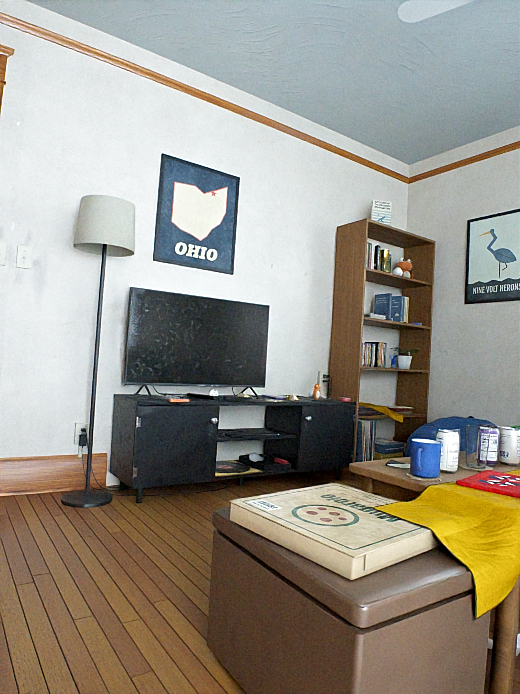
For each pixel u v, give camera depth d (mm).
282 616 901
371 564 827
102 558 1676
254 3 2304
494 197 3396
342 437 3053
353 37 2507
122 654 1133
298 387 3382
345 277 3433
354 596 759
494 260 3351
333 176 3563
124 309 2665
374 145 3751
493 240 3366
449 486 1211
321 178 3495
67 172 2481
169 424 2374
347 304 3397
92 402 2343
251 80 2973
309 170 3429
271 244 3240
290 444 2924
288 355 3329
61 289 2472
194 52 2721
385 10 2289
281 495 1150
